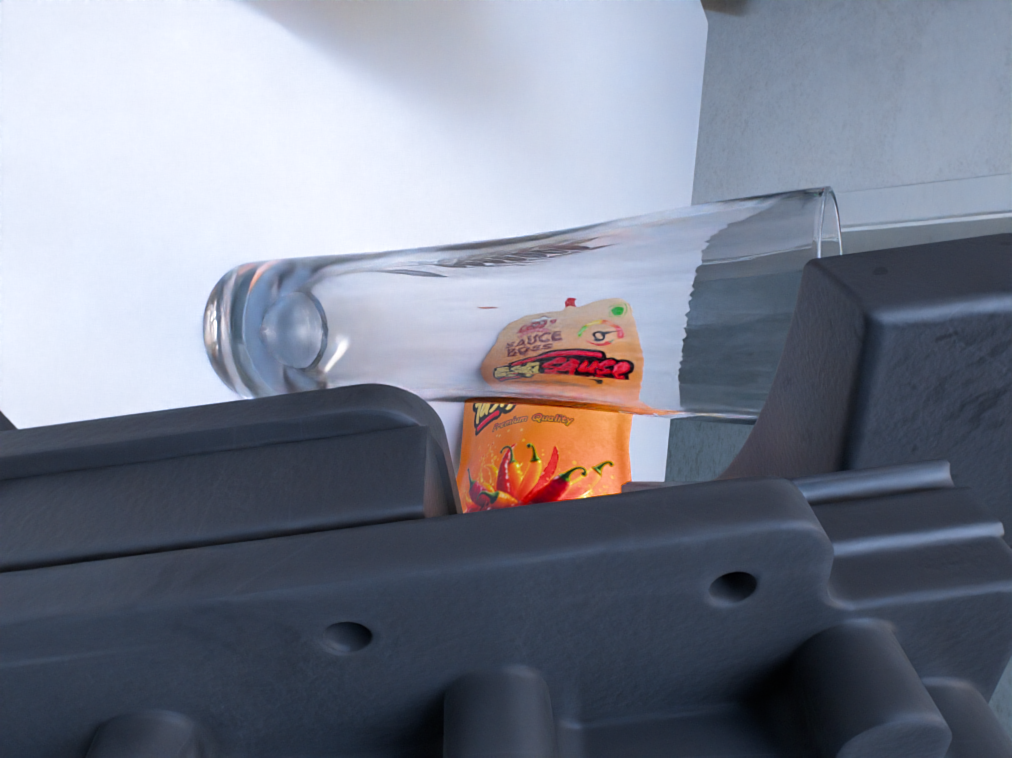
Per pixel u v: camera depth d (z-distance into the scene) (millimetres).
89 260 237
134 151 250
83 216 235
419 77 394
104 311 241
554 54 540
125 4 248
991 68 1010
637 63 700
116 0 245
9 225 216
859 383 53
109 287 243
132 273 250
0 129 214
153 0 257
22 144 219
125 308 248
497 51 467
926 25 1071
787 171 1120
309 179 323
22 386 219
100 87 240
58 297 228
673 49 803
